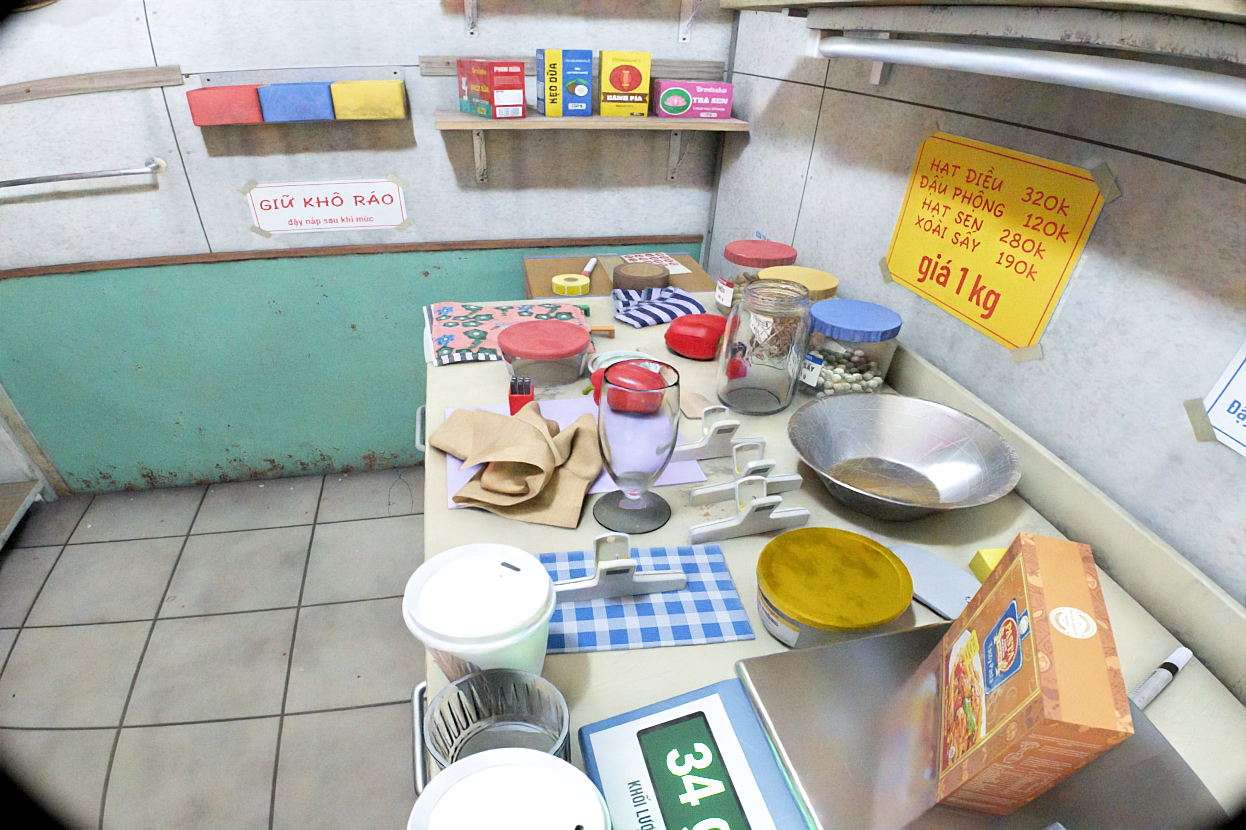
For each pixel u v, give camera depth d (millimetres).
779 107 1142
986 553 580
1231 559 491
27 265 1251
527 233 1473
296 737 1112
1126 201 548
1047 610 297
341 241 1390
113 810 931
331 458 1769
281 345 1515
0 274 1235
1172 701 462
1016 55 465
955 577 560
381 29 1135
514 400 777
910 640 418
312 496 1718
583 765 418
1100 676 262
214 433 1632
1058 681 261
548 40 1214
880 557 515
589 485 658
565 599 539
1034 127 630
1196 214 488
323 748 1098
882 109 865
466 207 1403
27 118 1069
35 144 1105
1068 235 615
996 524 654
